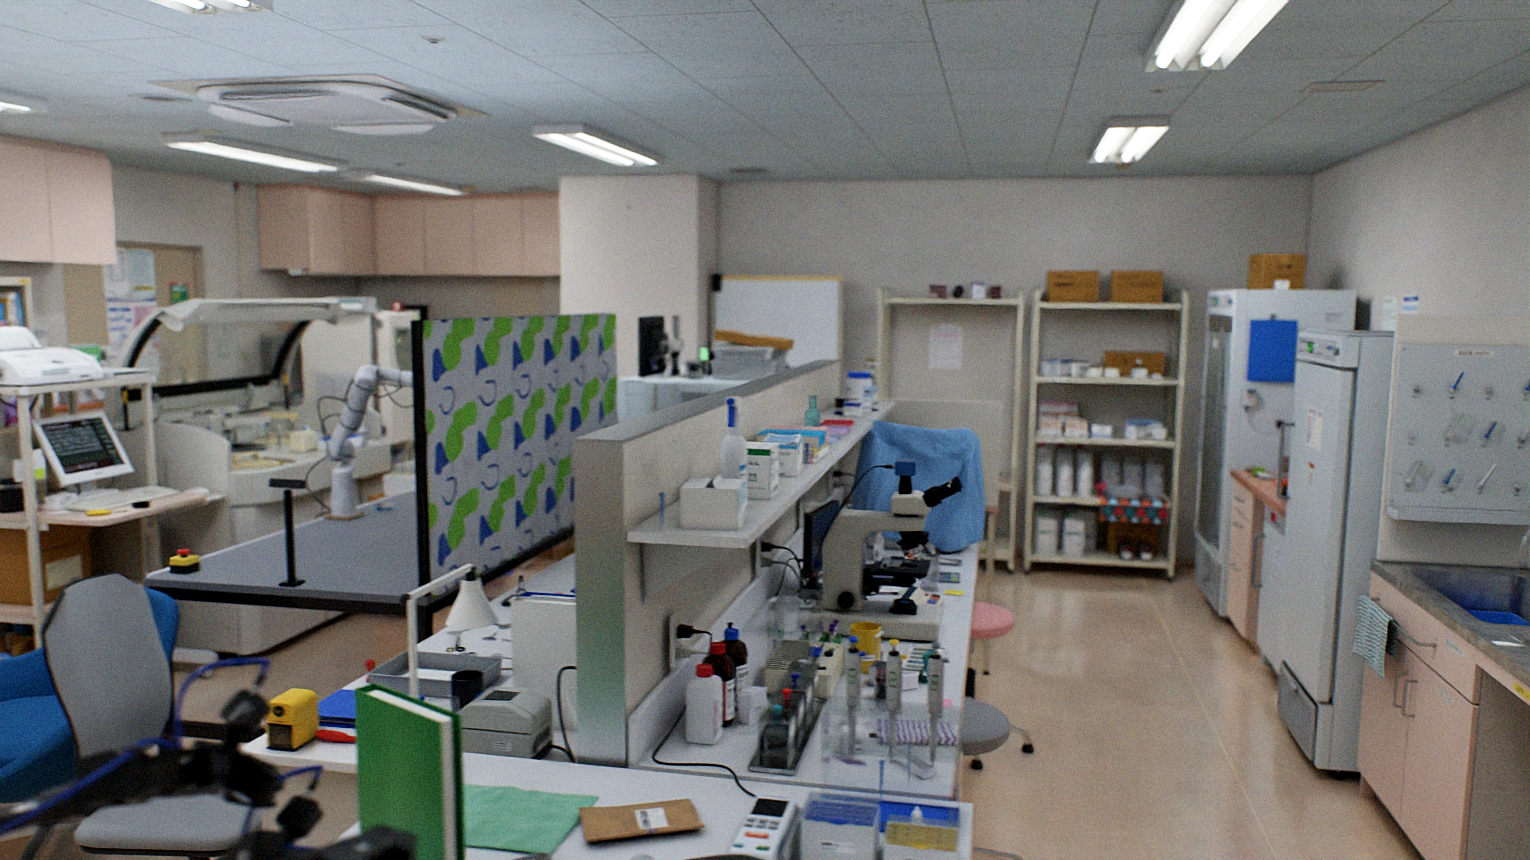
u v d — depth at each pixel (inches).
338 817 99.93
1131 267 283.68
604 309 293.69
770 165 266.16
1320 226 264.27
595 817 80.40
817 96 174.15
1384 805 151.70
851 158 251.38
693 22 127.77
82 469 187.14
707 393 214.65
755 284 295.02
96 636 111.63
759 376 217.71
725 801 84.20
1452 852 122.73
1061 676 204.40
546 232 341.61
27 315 232.08
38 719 134.93
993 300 273.31
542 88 169.47
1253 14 114.81
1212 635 230.27
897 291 296.68
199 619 206.73
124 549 196.10
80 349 249.03
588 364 197.33
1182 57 137.68
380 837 50.72
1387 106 178.52
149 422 196.23
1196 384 283.79
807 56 145.27
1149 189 280.56
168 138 221.07
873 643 112.70
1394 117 189.07
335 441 190.73
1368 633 144.80
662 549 92.85
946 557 164.16
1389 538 151.04
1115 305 268.19
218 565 160.49
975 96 172.93
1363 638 147.16
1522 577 144.30
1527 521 143.44
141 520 194.63
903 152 240.22
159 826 106.65
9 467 184.69
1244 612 217.69
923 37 134.11
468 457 153.11
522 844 76.99
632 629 91.53
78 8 123.91
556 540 188.29
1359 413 153.51
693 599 109.67
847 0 117.71
